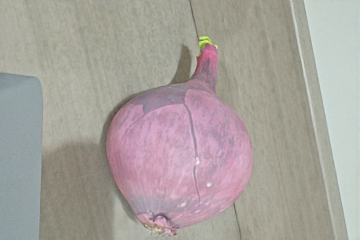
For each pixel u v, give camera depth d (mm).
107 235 304
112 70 318
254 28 356
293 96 352
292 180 367
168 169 264
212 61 319
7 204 51
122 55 325
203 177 267
